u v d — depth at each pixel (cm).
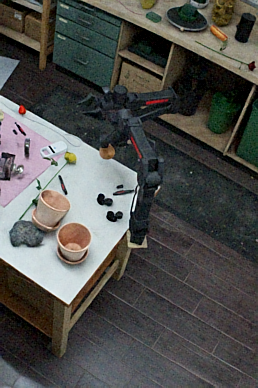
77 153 235.0
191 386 261.4
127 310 284.7
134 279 298.3
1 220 205.2
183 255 314.4
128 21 336.6
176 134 380.4
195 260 313.6
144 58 351.2
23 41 392.6
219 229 331.2
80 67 379.1
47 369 254.4
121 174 231.5
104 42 348.7
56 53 382.4
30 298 244.3
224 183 357.3
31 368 253.1
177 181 350.8
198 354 274.2
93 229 210.5
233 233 331.1
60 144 233.8
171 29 312.2
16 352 257.1
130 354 268.1
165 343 275.5
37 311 248.6
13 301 249.5
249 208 346.9
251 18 309.5
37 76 396.3
